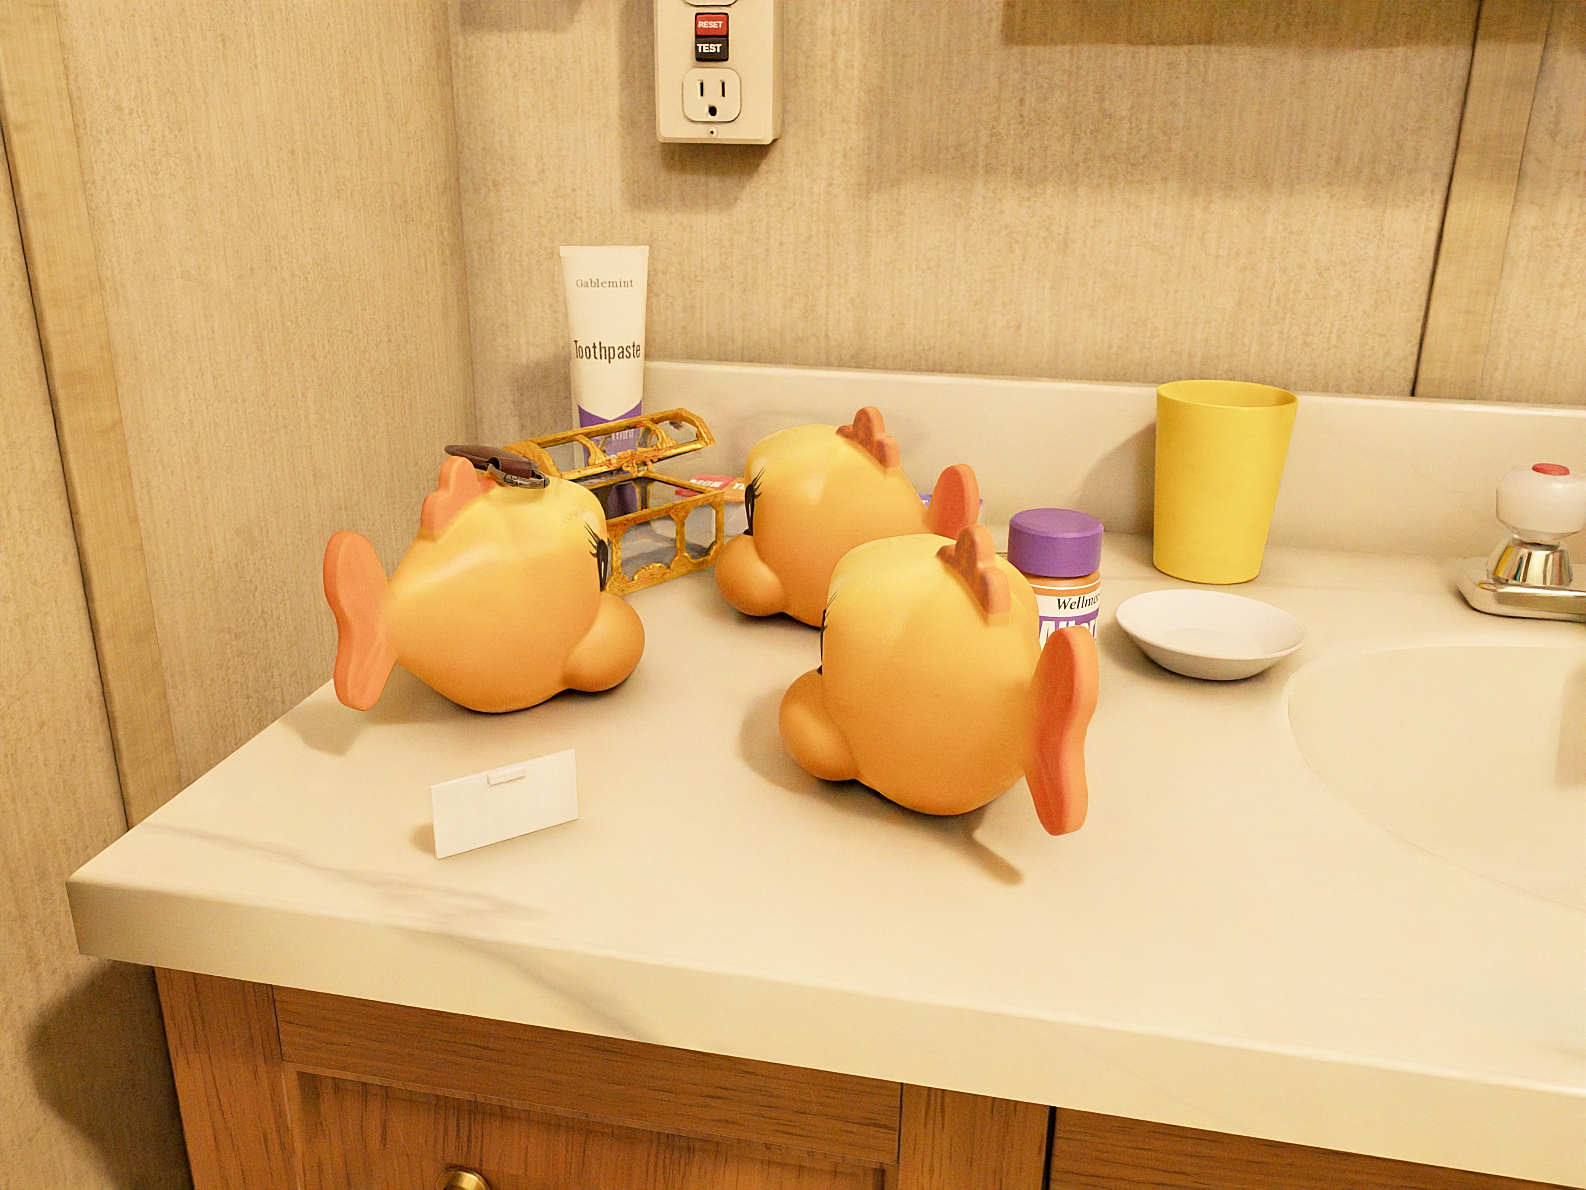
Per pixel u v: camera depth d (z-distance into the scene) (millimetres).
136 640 590
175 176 598
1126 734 562
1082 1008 391
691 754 540
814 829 486
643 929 426
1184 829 489
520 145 852
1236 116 760
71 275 534
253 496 676
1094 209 792
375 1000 471
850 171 814
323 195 715
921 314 834
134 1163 628
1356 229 766
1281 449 714
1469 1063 371
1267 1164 416
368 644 505
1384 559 782
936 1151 441
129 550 580
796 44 797
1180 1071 386
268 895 442
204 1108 507
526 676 551
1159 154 775
